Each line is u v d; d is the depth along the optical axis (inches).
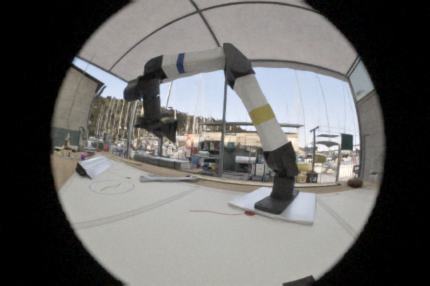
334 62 44.79
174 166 76.89
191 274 2.82
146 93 11.20
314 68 63.37
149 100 11.62
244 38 58.35
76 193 4.64
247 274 2.87
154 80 11.02
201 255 4.28
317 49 43.44
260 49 66.25
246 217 8.84
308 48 47.33
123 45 50.01
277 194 11.02
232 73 10.94
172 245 4.69
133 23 32.41
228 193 15.35
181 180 20.21
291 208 8.99
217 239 5.85
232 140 267.11
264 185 18.99
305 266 2.24
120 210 6.42
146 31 45.28
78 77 39.94
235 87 12.32
